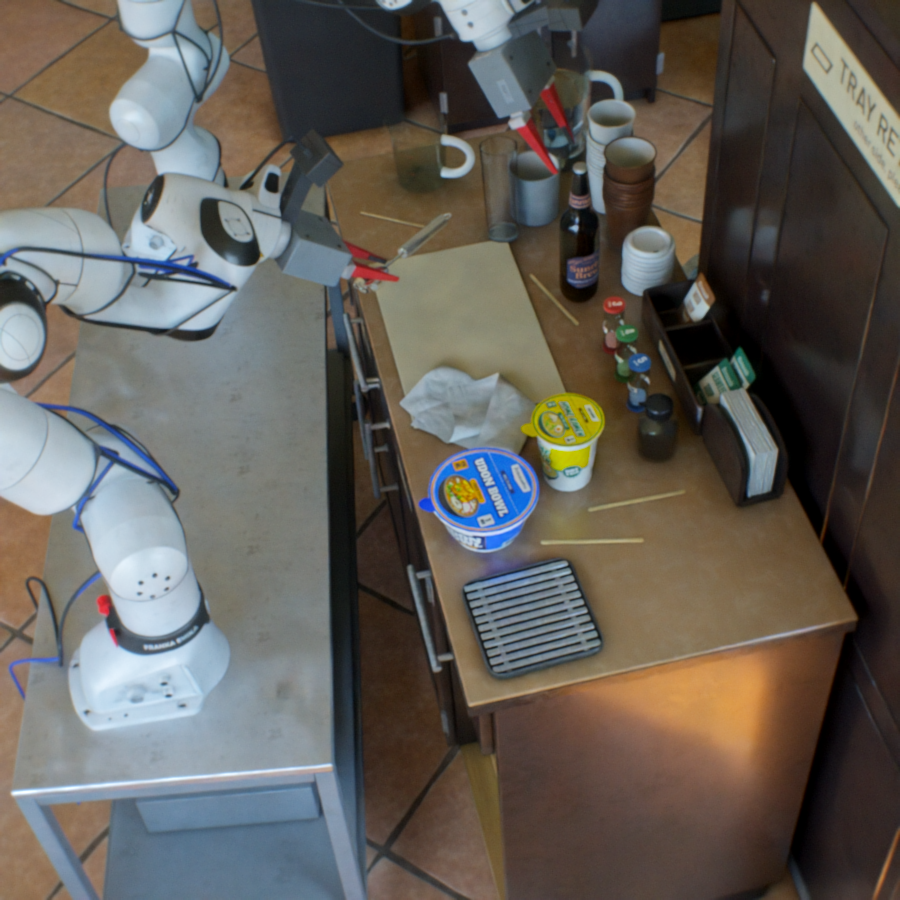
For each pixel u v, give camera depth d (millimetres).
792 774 2120
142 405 2385
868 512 1774
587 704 1850
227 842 2364
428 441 2055
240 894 2303
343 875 2165
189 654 1948
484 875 2532
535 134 2000
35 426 1617
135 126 2313
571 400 1945
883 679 1837
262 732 1963
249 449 2306
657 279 2204
